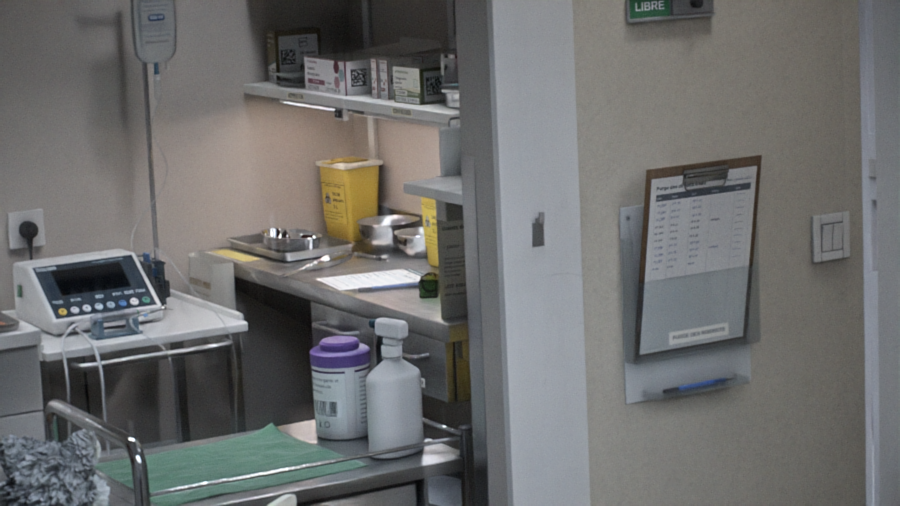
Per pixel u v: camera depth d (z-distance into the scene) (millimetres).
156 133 5308
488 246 3722
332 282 4912
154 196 5229
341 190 5385
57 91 5174
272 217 5483
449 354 4472
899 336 2895
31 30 5125
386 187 5462
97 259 5036
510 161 3667
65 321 4880
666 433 3908
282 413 5559
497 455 3778
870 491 3045
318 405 4019
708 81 3864
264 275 5100
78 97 5201
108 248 5282
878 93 2872
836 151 4021
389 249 5257
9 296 5174
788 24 3935
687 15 3812
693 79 3848
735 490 3998
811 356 4047
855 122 4035
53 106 5174
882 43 2854
